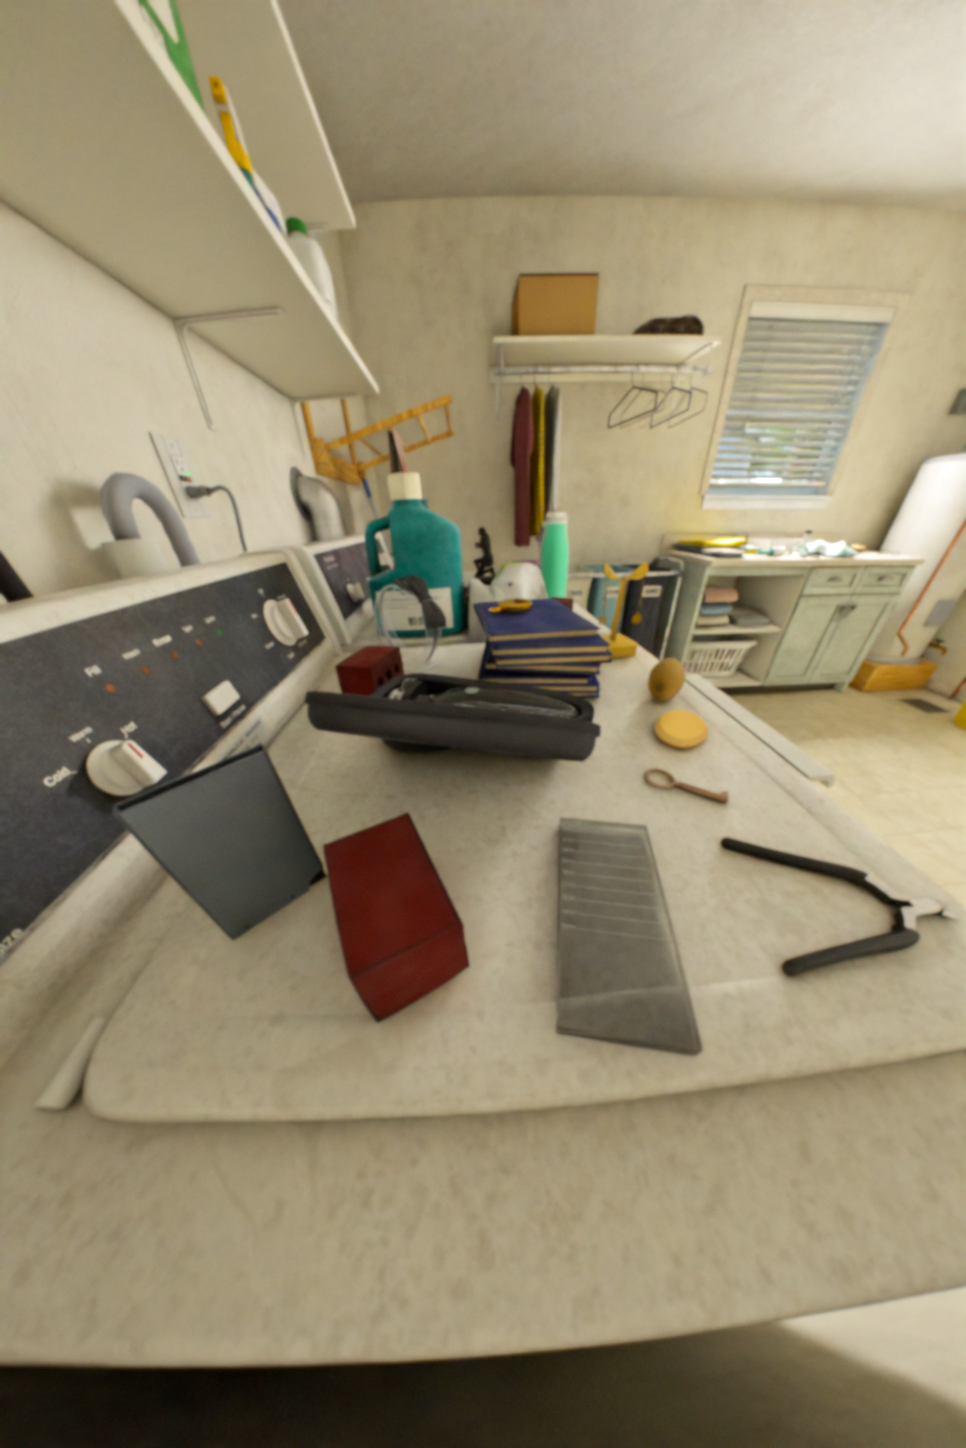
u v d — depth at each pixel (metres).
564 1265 0.104
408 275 1.491
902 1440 0.136
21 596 0.304
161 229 0.374
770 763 0.293
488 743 0.211
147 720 0.263
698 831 0.237
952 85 0.946
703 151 1.180
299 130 0.561
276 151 0.593
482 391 1.750
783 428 1.907
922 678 2.244
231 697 0.350
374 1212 0.116
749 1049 0.136
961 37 0.837
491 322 1.597
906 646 2.040
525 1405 0.194
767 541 2.018
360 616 0.794
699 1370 0.211
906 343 1.654
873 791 1.478
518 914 0.195
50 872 0.184
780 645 2.046
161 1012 0.155
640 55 0.905
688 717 0.346
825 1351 0.212
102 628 0.245
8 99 0.241
